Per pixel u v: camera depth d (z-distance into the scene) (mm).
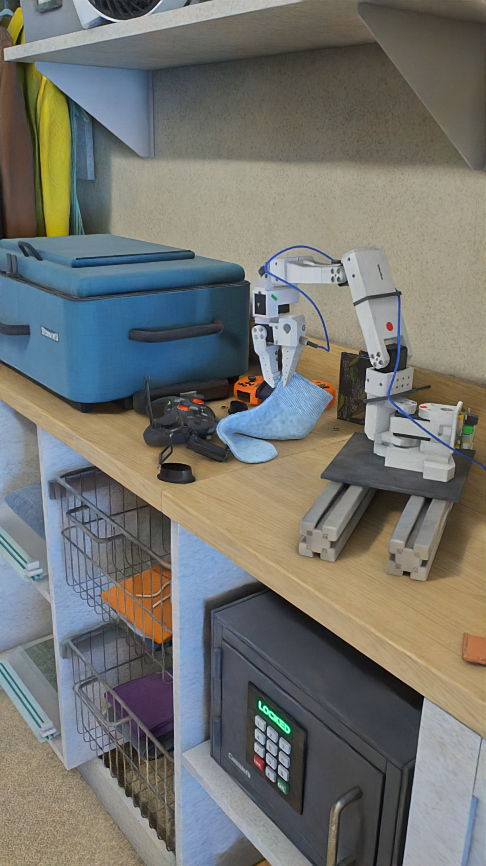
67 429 1162
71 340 1170
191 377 1295
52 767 1711
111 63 1549
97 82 1627
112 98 1657
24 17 1484
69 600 1462
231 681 1018
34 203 1735
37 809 1602
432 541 766
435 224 1154
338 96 1258
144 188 1796
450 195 1122
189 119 1600
